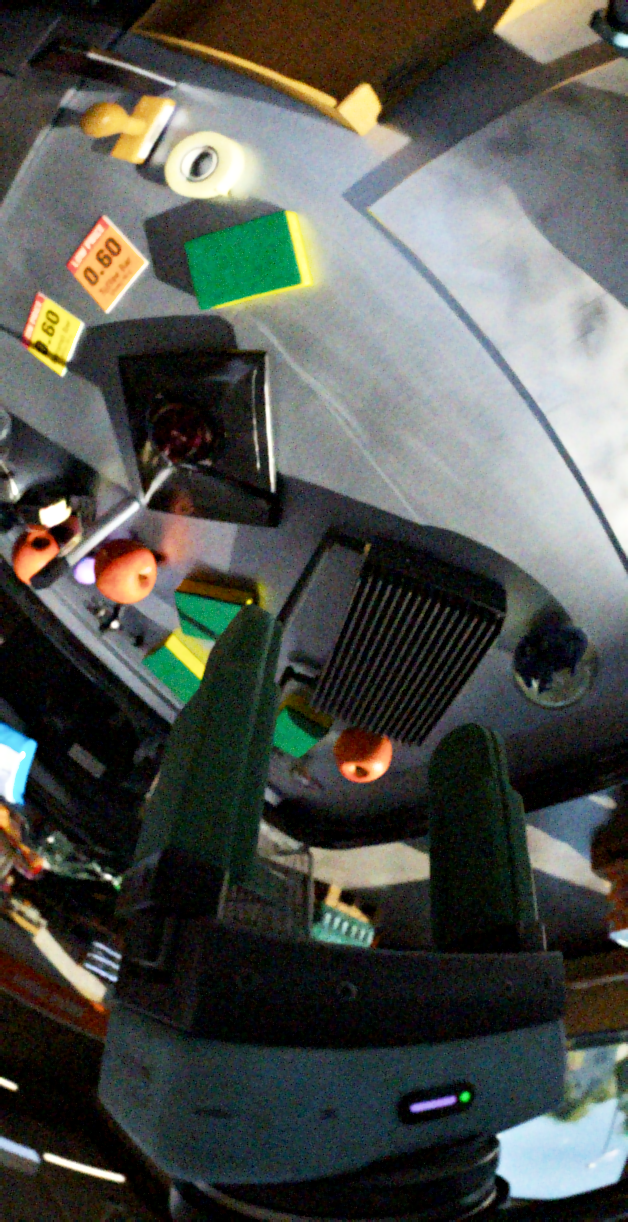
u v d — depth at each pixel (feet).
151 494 1.380
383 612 1.304
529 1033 0.209
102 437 1.368
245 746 0.308
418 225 0.800
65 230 0.971
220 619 1.558
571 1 0.271
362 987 0.198
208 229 0.926
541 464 1.067
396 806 2.160
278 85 0.584
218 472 1.229
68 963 20.792
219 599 1.520
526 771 1.776
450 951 0.358
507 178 0.675
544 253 0.756
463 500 1.184
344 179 0.790
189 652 1.815
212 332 1.094
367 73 0.586
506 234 0.758
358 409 1.125
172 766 0.320
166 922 0.202
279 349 1.084
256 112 0.705
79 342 1.189
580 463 1.003
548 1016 0.228
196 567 1.565
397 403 1.089
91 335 1.168
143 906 0.213
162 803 0.289
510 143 0.618
